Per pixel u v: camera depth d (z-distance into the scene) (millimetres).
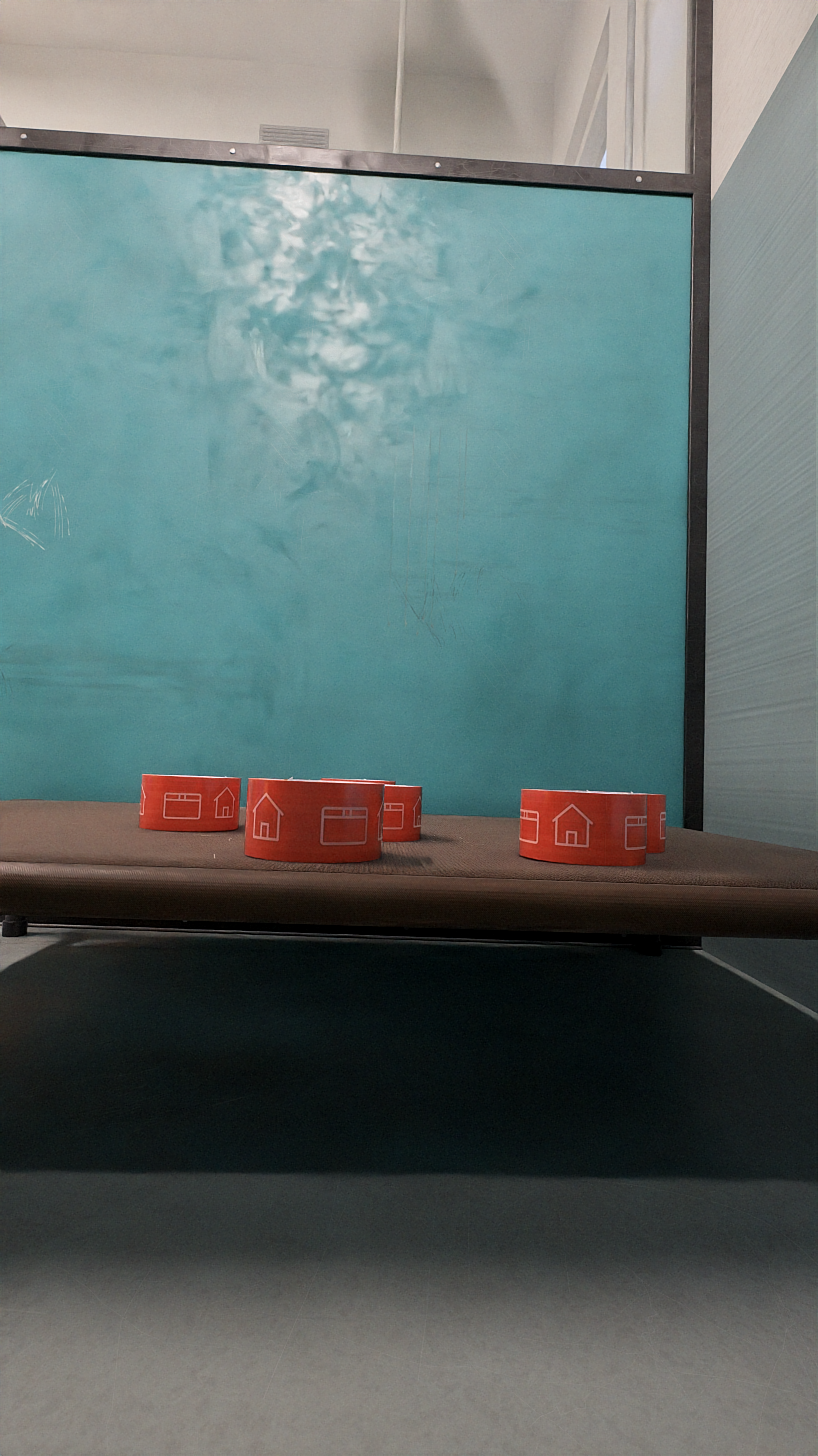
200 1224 348
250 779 430
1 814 669
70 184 1034
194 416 1017
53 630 989
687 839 706
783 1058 596
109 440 1010
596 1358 277
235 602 1000
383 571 1011
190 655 993
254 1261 323
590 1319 297
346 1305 299
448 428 1028
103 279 1026
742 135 969
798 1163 428
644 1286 318
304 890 344
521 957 900
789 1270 332
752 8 956
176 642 994
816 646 750
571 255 1053
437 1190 385
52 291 1022
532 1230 354
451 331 1038
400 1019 652
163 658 992
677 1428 248
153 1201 365
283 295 1033
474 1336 285
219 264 1033
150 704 987
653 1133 458
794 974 764
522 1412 252
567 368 1041
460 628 1009
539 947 958
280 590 1004
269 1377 262
